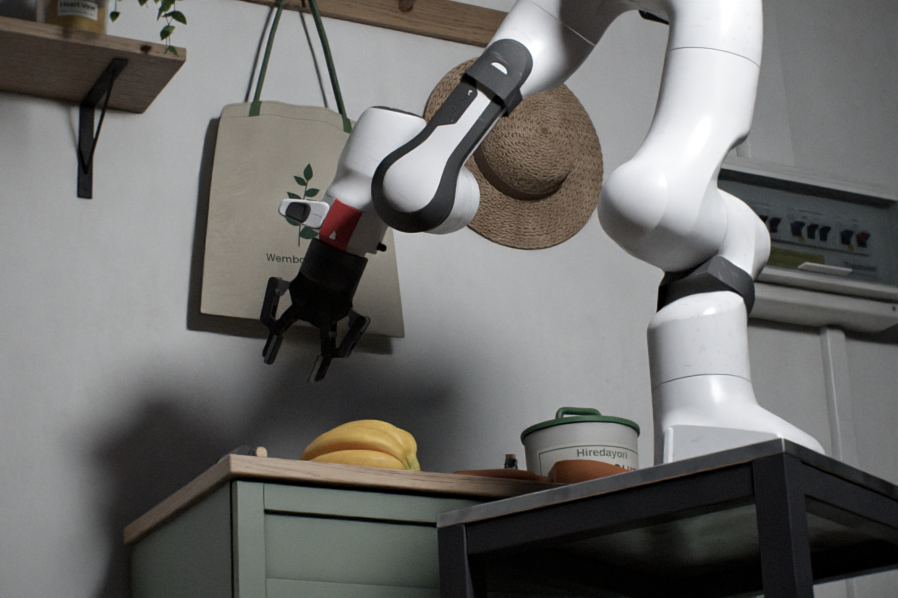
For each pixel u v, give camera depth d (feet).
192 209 9.684
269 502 7.833
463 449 9.946
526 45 7.589
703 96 7.160
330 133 9.988
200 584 8.011
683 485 6.120
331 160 9.942
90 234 9.376
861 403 11.299
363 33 10.528
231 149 9.710
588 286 10.658
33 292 9.136
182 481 9.170
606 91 11.185
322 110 9.996
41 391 8.989
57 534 8.791
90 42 9.011
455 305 10.216
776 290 10.865
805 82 11.963
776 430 6.639
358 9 10.493
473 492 8.241
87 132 9.530
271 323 8.043
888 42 12.445
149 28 9.916
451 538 6.590
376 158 7.832
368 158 7.834
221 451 9.317
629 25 11.440
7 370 8.944
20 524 8.724
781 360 11.122
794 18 12.109
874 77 12.271
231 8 10.189
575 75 11.118
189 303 9.502
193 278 9.558
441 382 10.019
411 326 10.048
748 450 6.009
